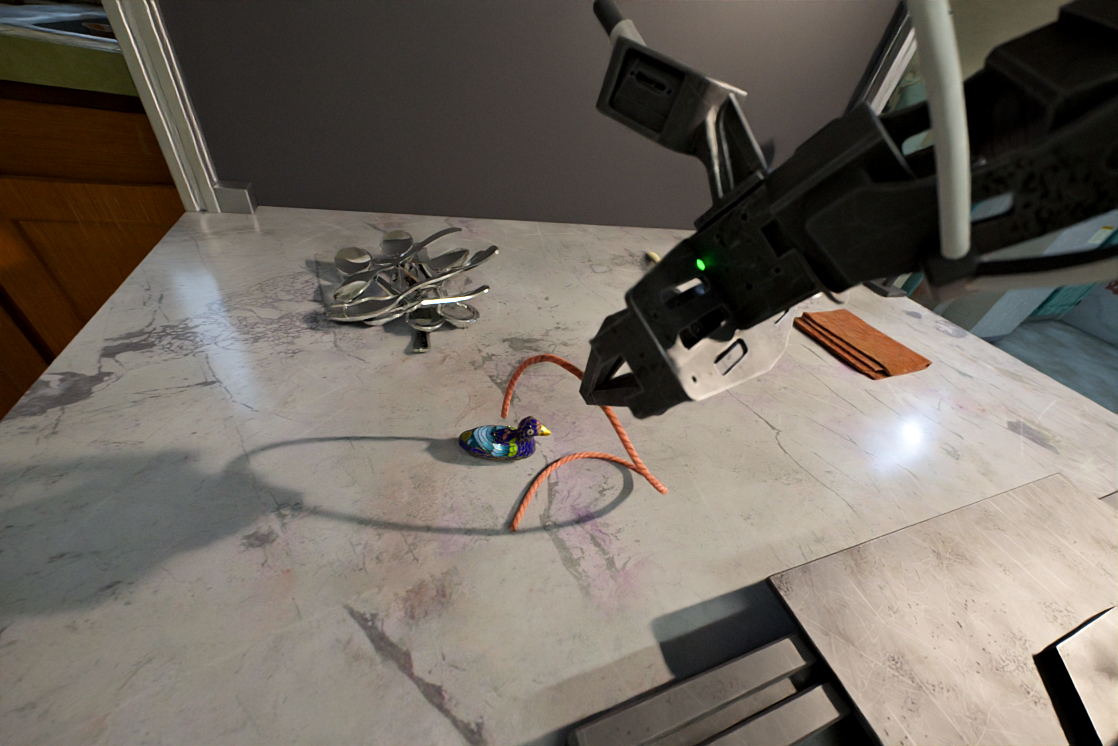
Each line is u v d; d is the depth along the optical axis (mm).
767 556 321
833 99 857
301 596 243
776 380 519
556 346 490
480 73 628
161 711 196
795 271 152
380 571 262
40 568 231
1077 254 92
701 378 137
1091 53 97
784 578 257
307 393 365
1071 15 107
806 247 143
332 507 289
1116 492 398
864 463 426
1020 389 622
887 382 566
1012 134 115
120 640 213
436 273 529
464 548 283
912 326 739
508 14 595
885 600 258
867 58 824
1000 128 121
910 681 223
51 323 747
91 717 191
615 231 848
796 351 588
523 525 304
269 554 258
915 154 147
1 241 655
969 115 135
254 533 266
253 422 331
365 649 229
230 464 300
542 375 443
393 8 551
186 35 505
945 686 225
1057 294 2959
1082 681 231
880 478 413
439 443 348
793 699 212
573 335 515
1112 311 3121
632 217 875
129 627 218
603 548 301
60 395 319
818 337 617
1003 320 2491
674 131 153
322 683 215
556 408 407
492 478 331
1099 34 99
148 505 268
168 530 258
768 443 424
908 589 267
